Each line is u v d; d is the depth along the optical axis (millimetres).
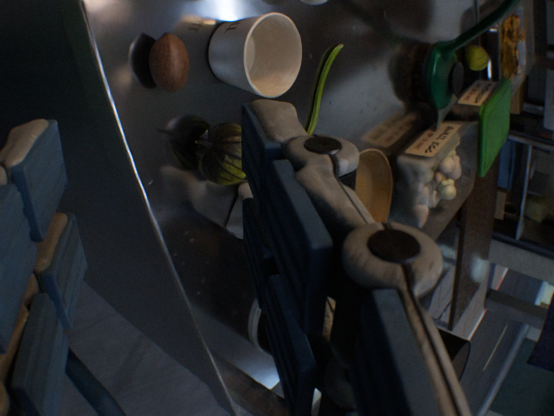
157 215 343
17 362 77
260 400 478
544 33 2528
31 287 95
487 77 821
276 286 101
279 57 355
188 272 382
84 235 564
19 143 95
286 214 77
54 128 108
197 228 377
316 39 425
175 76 291
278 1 374
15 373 75
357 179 540
